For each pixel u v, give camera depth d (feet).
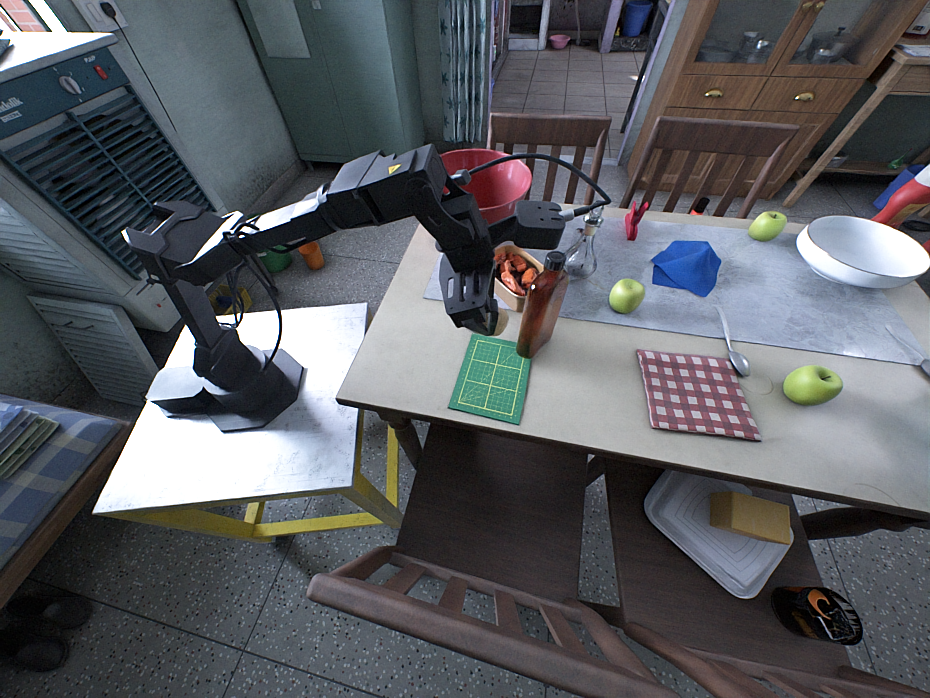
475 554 2.410
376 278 6.292
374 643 3.245
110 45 3.253
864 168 6.952
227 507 4.019
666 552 2.375
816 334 2.180
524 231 1.026
